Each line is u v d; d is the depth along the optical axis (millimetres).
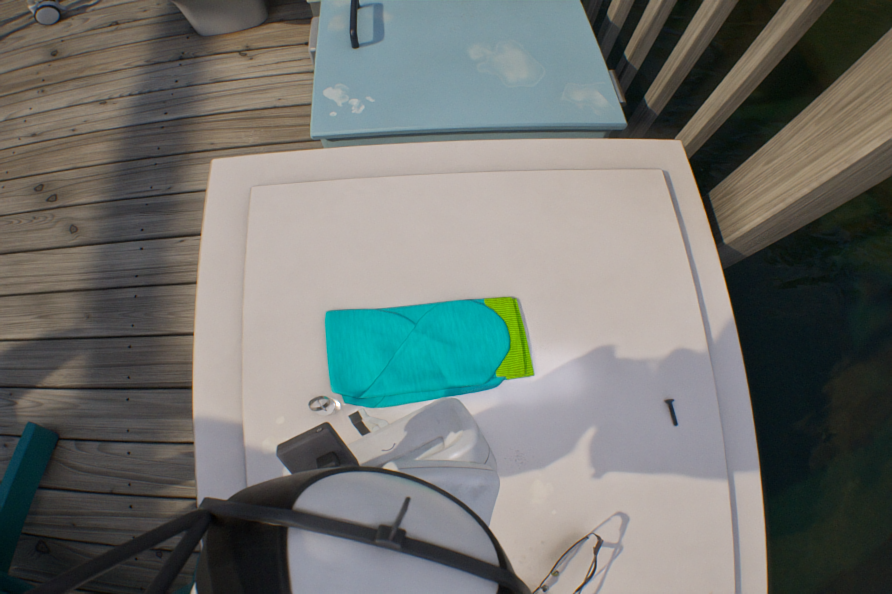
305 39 1389
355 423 385
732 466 475
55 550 898
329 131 691
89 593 870
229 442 474
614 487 456
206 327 512
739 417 493
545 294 520
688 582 422
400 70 732
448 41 756
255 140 1260
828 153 390
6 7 1506
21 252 1155
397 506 131
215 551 108
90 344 1069
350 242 533
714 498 451
